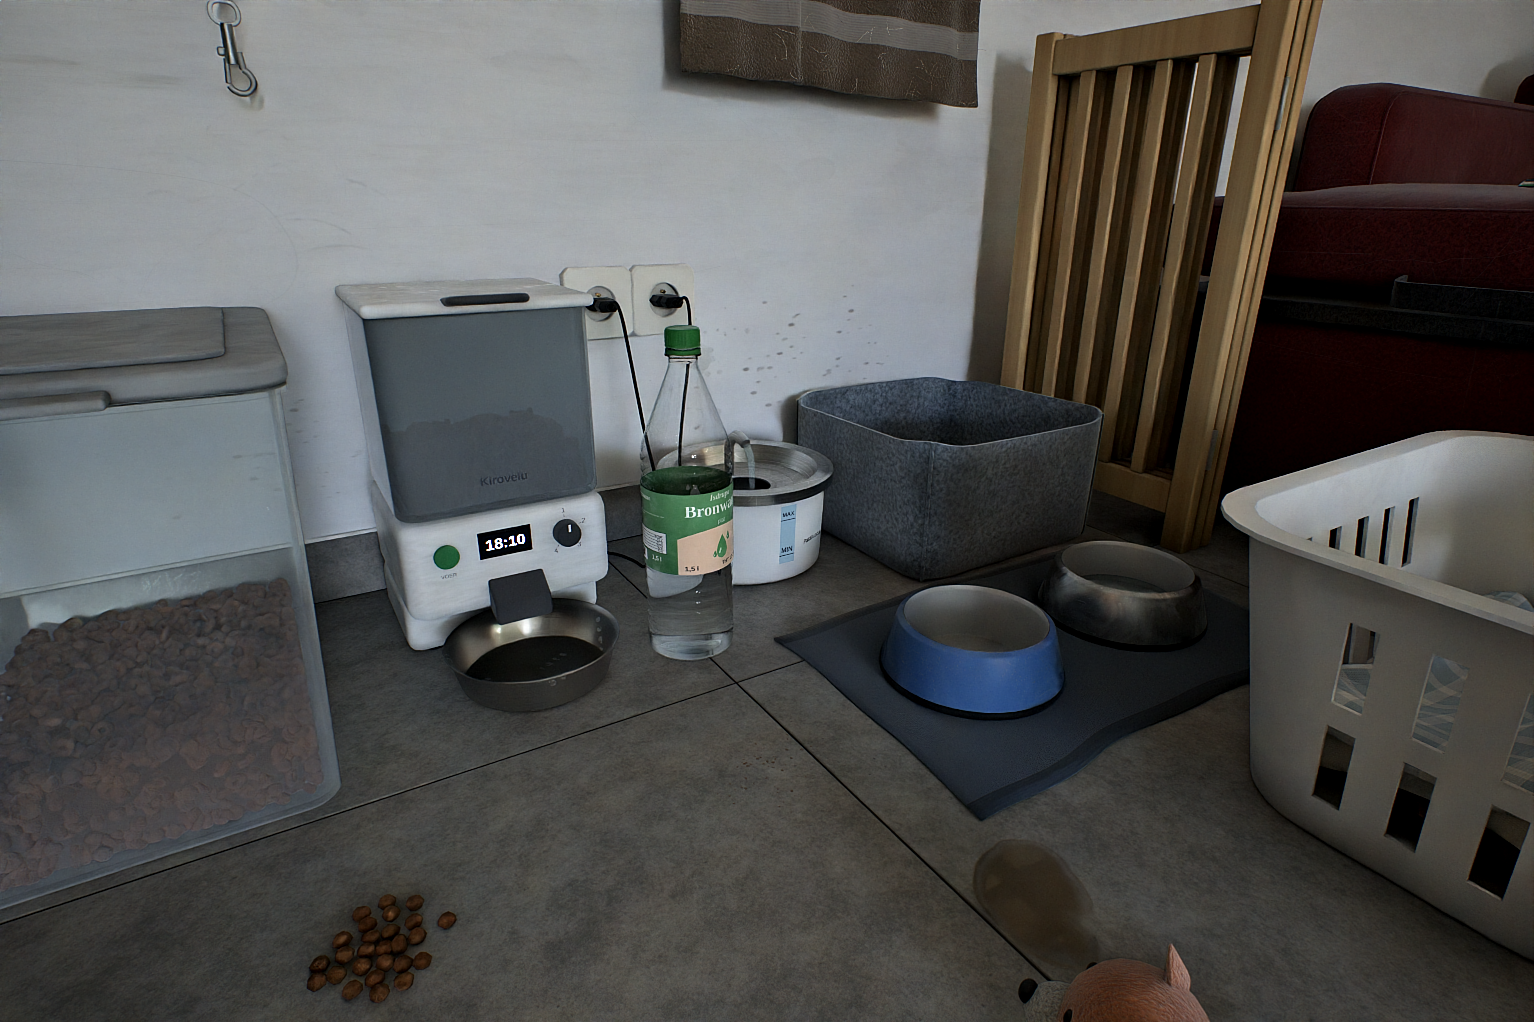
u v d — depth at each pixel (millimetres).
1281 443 1029
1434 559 772
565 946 494
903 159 1138
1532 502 747
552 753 665
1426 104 1431
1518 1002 466
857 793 623
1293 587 538
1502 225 799
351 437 875
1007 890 536
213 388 474
